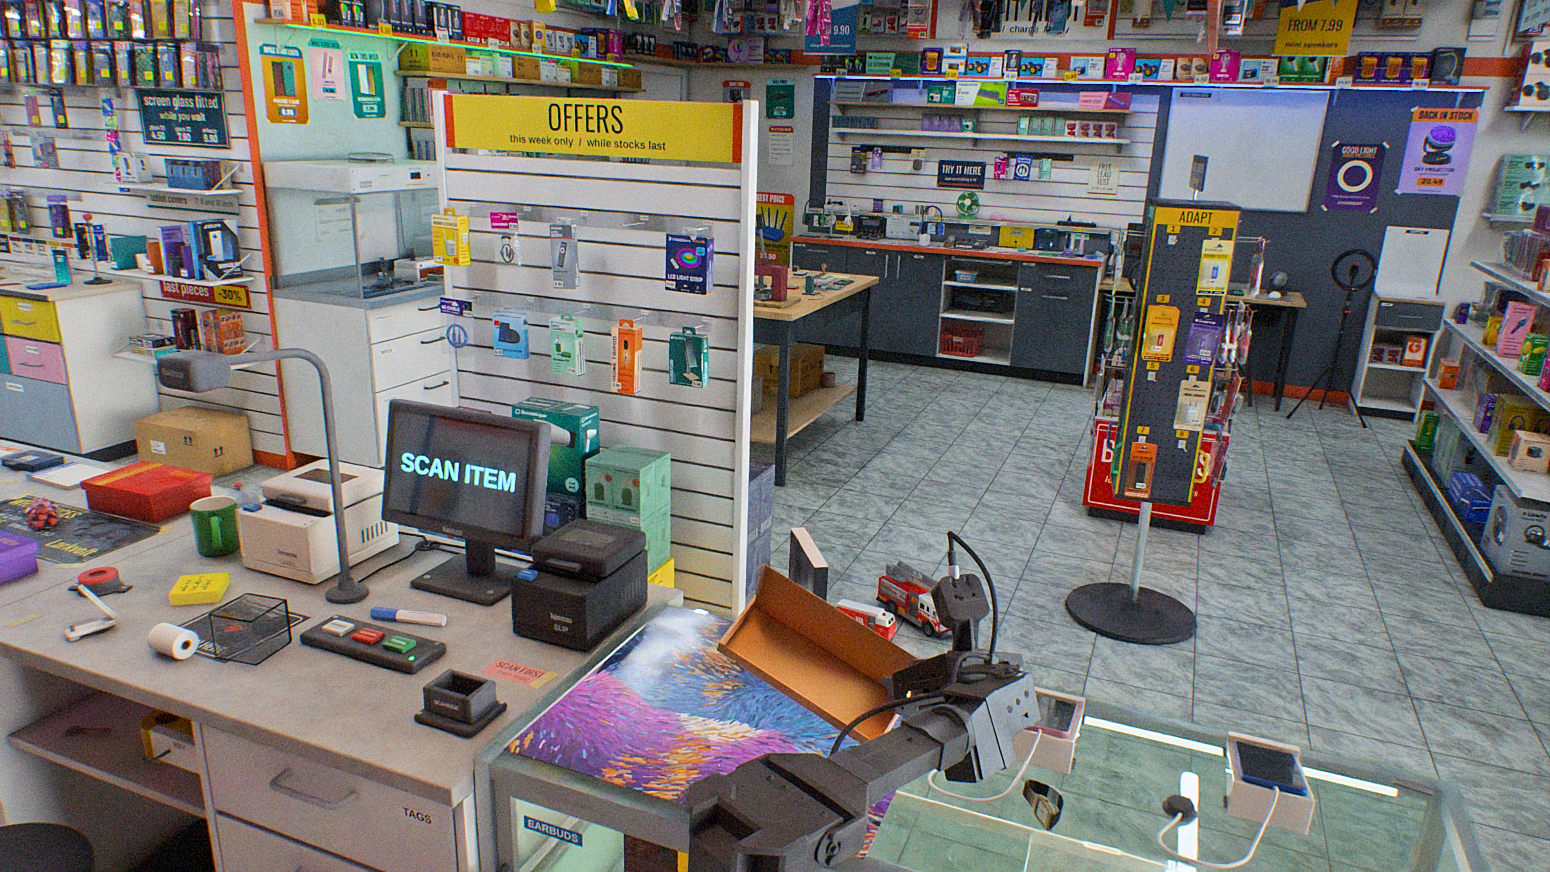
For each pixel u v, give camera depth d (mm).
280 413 4946
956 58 7257
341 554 1764
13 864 1559
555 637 1644
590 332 3395
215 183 4550
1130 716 1473
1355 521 4887
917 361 7702
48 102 4973
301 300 4722
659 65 7772
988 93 7218
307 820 1460
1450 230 6545
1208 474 4543
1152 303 3399
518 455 1721
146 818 2051
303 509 1859
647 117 3109
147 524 2059
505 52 6078
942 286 7434
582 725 1386
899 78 7596
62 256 4899
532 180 3307
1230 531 4706
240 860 1550
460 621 1718
